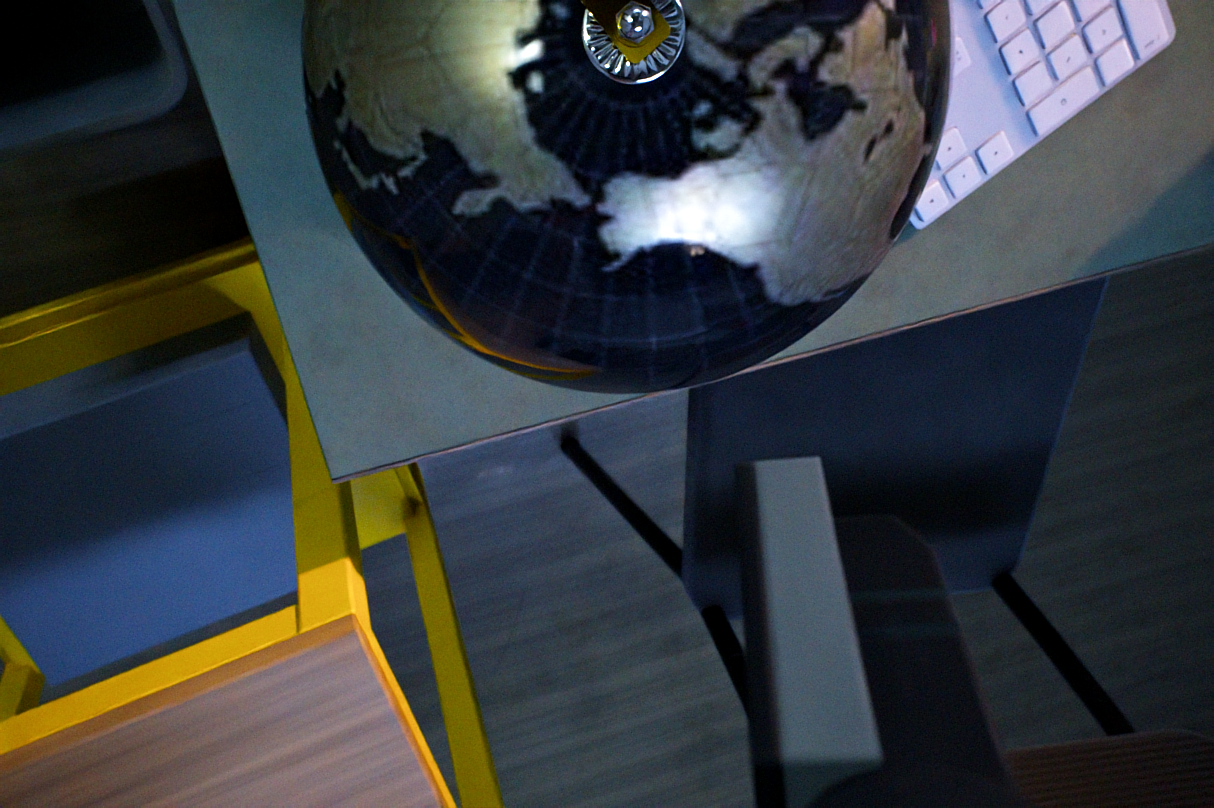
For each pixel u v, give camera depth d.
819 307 0.339
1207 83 0.609
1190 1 0.586
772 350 0.353
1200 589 1.904
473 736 0.986
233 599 1.169
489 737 1.666
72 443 1.056
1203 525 1.842
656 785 1.794
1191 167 0.629
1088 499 1.759
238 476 1.111
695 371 0.345
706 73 0.278
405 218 0.314
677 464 1.543
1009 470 1.094
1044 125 0.587
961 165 0.584
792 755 0.061
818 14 0.285
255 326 1.141
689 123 0.281
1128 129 0.609
